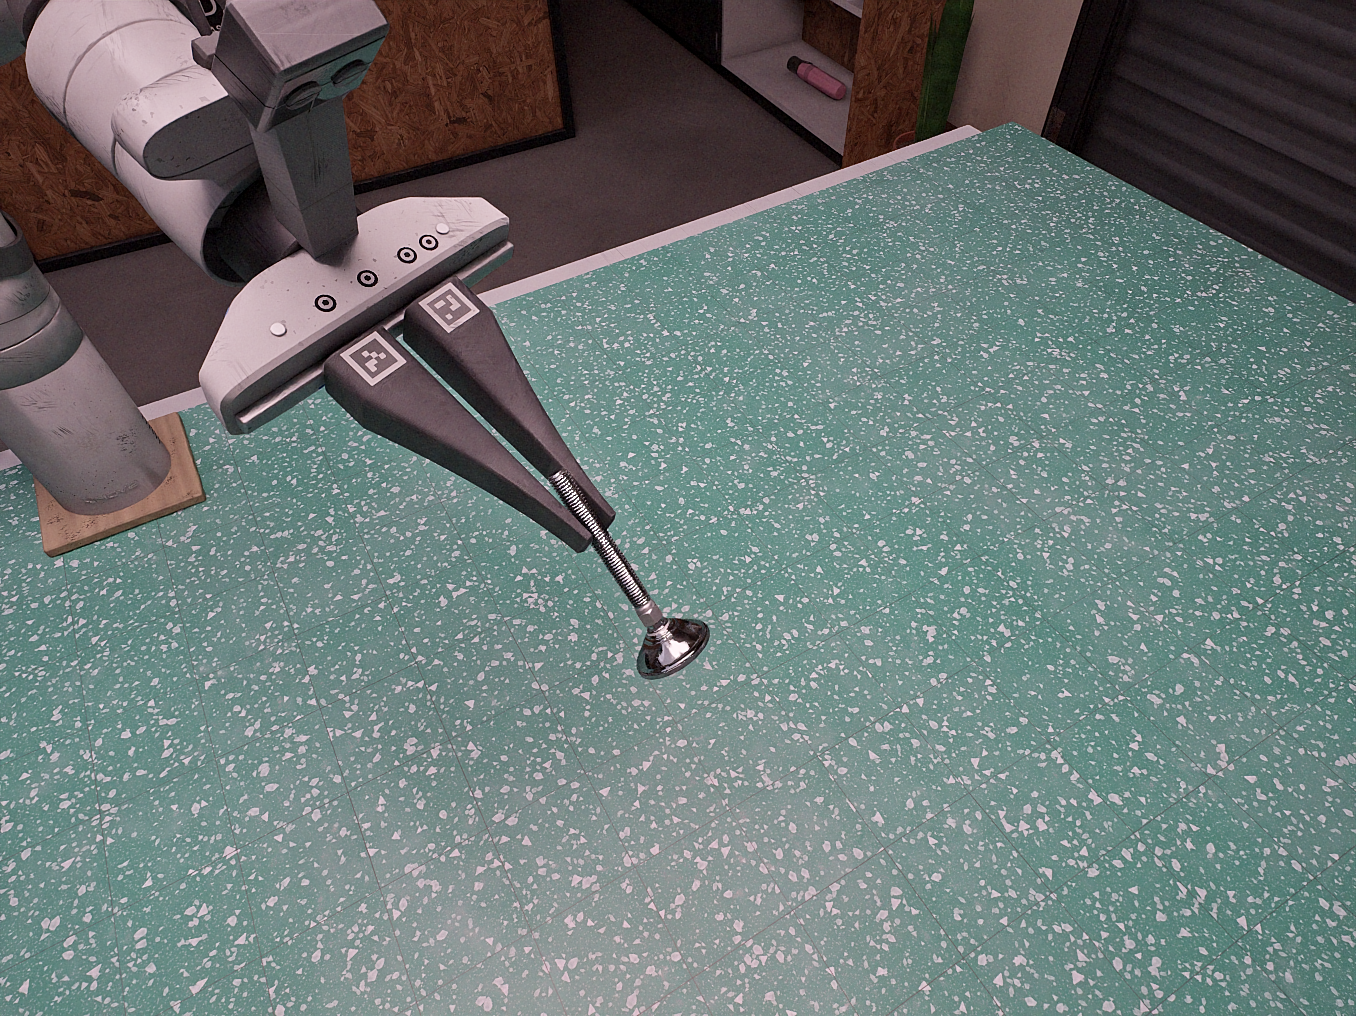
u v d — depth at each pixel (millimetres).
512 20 2369
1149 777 589
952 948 523
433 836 572
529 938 531
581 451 799
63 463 699
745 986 512
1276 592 683
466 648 664
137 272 2235
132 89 344
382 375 351
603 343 901
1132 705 623
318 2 261
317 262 352
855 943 525
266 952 530
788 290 954
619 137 2661
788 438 805
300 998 514
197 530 747
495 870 557
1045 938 526
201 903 549
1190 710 620
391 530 742
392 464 793
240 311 336
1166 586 689
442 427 353
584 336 909
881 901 540
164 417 824
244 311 336
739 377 862
